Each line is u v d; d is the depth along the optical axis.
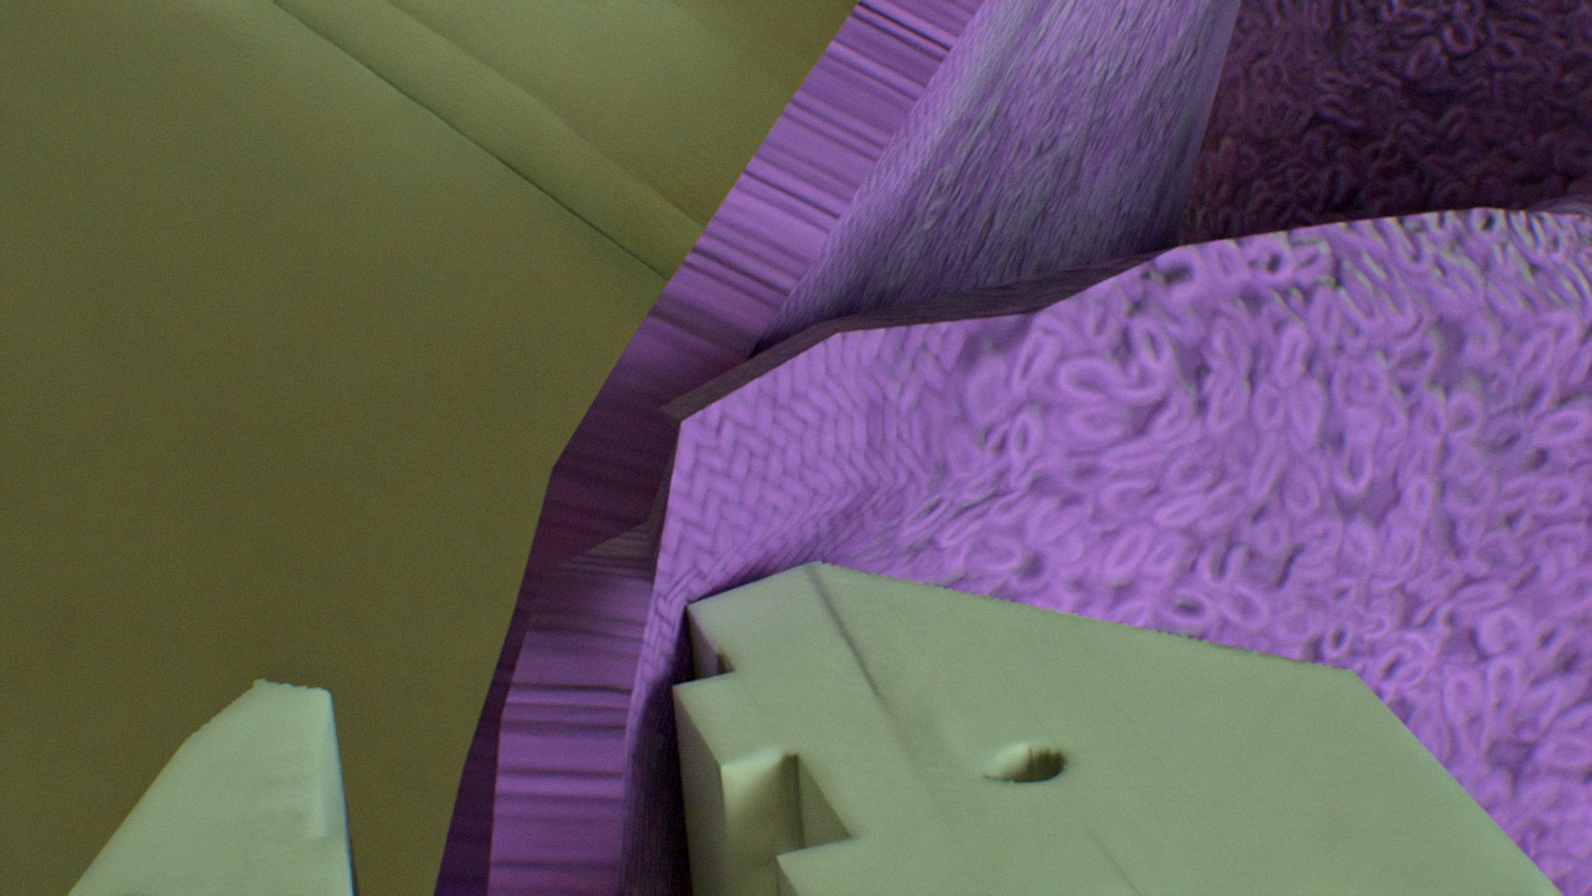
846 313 0.150
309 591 0.326
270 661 0.330
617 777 0.118
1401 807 0.110
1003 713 0.116
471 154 0.301
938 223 0.159
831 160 0.142
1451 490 0.150
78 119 0.330
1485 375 0.150
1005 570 0.138
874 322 0.137
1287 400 0.144
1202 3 0.195
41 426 0.342
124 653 0.341
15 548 0.347
